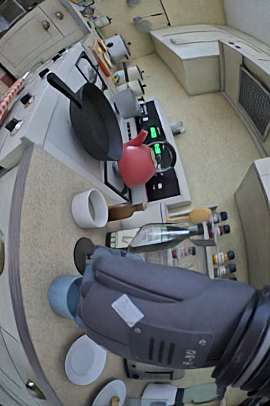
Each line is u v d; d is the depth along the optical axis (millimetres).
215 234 600
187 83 869
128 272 75
